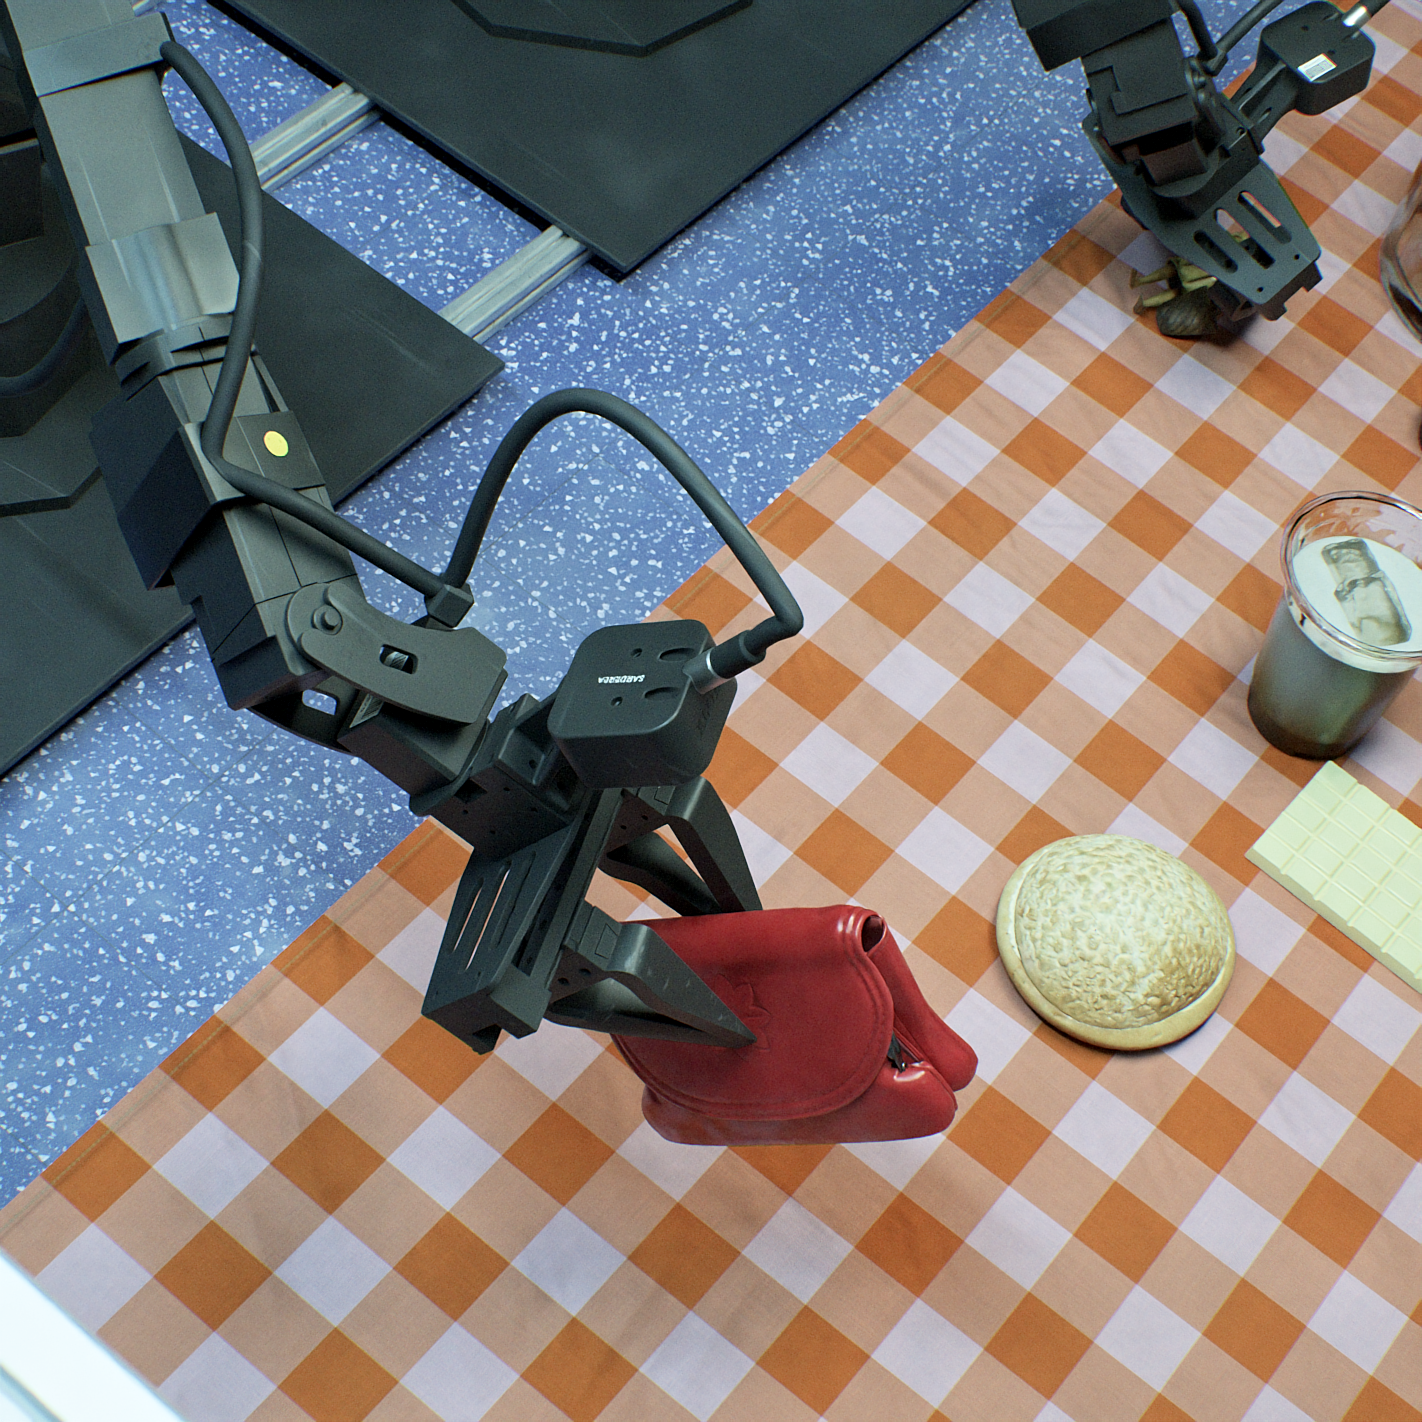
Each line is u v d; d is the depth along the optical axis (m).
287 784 1.156
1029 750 1.224
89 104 0.836
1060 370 1.372
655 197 1.367
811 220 1.412
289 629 0.812
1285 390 1.389
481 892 0.868
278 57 1.428
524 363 1.321
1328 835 1.211
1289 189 1.486
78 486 1.191
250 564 0.813
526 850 0.859
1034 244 1.427
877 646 1.247
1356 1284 1.086
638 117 1.402
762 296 1.373
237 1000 1.089
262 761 1.161
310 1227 1.035
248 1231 1.030
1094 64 1.208
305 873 1.131
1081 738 1.233
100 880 1.114
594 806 0.878
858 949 0.877
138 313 0.827
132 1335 0.998
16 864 1.112
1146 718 1.246
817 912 0.888
